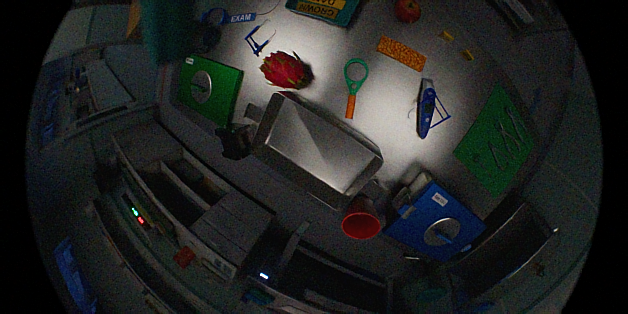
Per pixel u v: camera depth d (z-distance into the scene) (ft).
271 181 5.651
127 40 2.500
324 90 1.319
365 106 1.285
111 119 3.530
